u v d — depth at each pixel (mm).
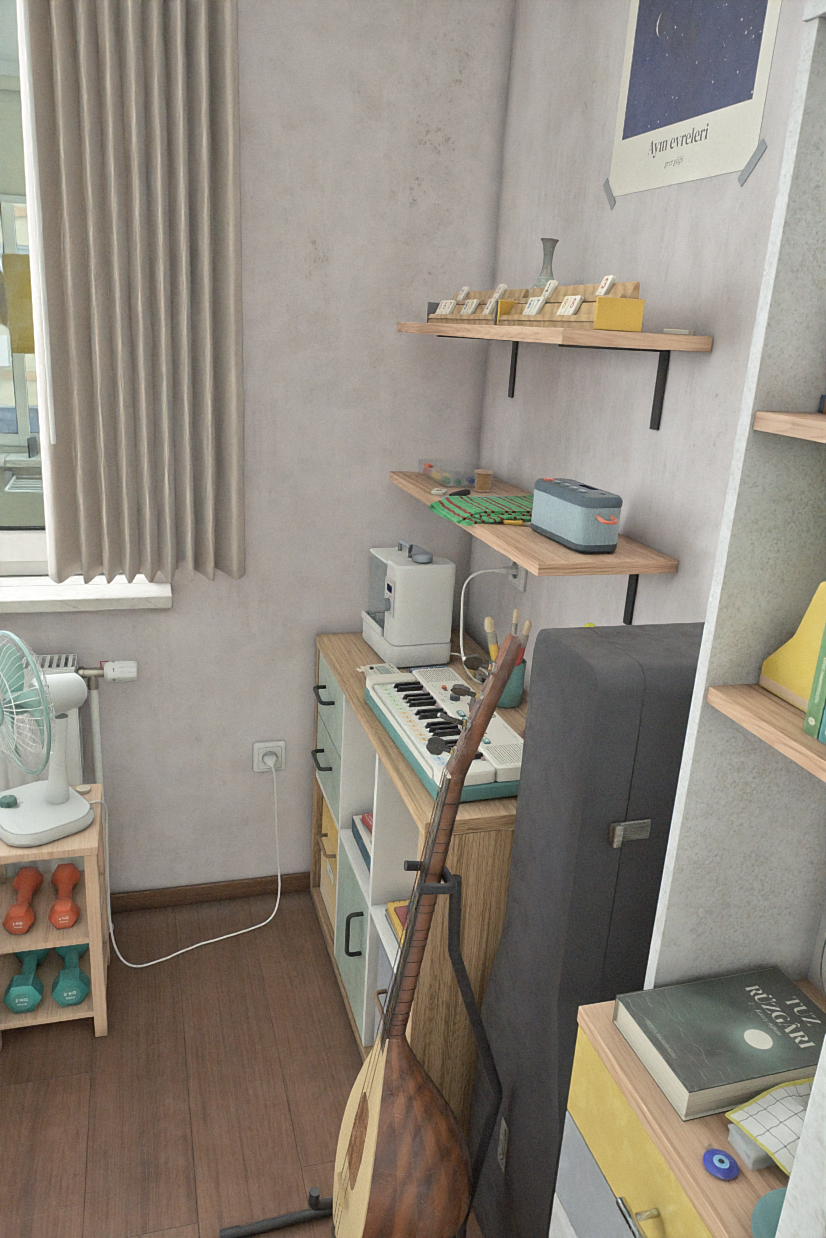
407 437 2209
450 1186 1336
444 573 2046
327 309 2063
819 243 845
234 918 2393
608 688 1125
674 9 1402
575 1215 1129
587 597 1746
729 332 1303
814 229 839
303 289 2036
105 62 1661
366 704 1881
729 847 1056
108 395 1887
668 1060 968
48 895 2023
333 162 1970
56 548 1903
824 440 795
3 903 1987
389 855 1815
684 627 1303
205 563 2026
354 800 2097
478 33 1967
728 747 1008
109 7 1633
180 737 2294
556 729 1221
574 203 1739
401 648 2067
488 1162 1536
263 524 2180
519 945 1371
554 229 1825
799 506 932
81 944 2088
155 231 1791
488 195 2081
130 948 2258
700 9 1339
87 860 1837
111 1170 1672
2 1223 1564
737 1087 953
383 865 1819
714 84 1314
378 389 2152
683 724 1174
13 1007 1923
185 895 2428
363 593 2306
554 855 1241
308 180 1968
